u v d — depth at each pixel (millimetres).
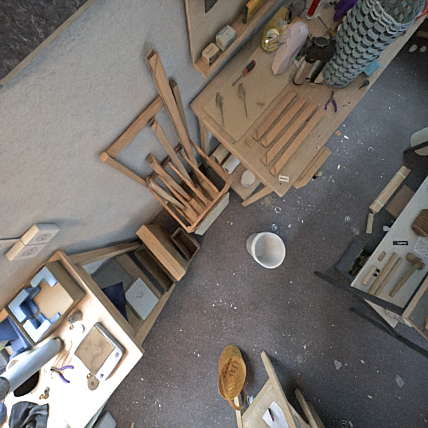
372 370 1511
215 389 1502
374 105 1829
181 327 1568
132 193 1025
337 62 781
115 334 750
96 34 392
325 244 1651
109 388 724
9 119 370
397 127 1796
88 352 713
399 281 1204
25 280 770
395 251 1230
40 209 584
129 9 410
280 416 1210
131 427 1439
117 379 728
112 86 501
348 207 1694
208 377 1515
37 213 585
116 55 454
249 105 859
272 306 1584
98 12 370
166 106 691
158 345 1550
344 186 1721
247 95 866
